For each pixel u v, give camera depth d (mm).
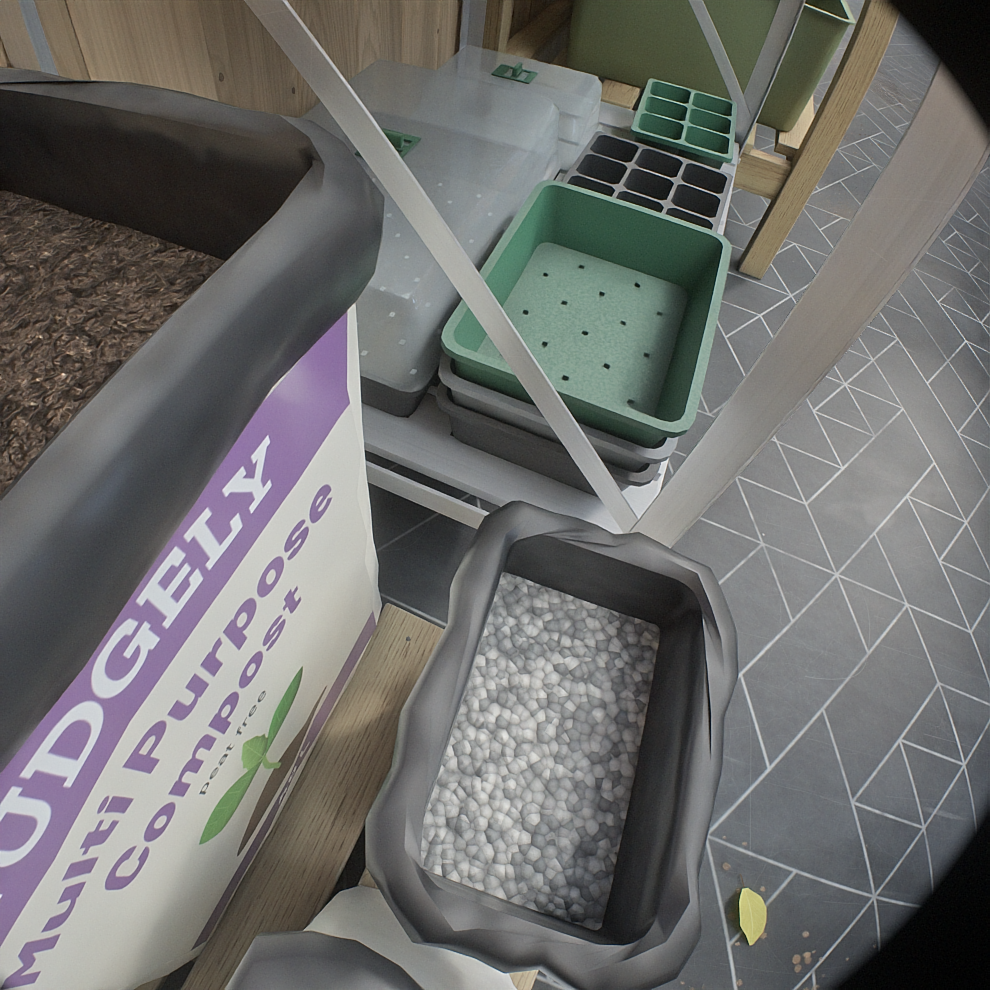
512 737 269
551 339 471
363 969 164
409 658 553
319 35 562
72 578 115
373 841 203
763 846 541
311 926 273
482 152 667
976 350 962
